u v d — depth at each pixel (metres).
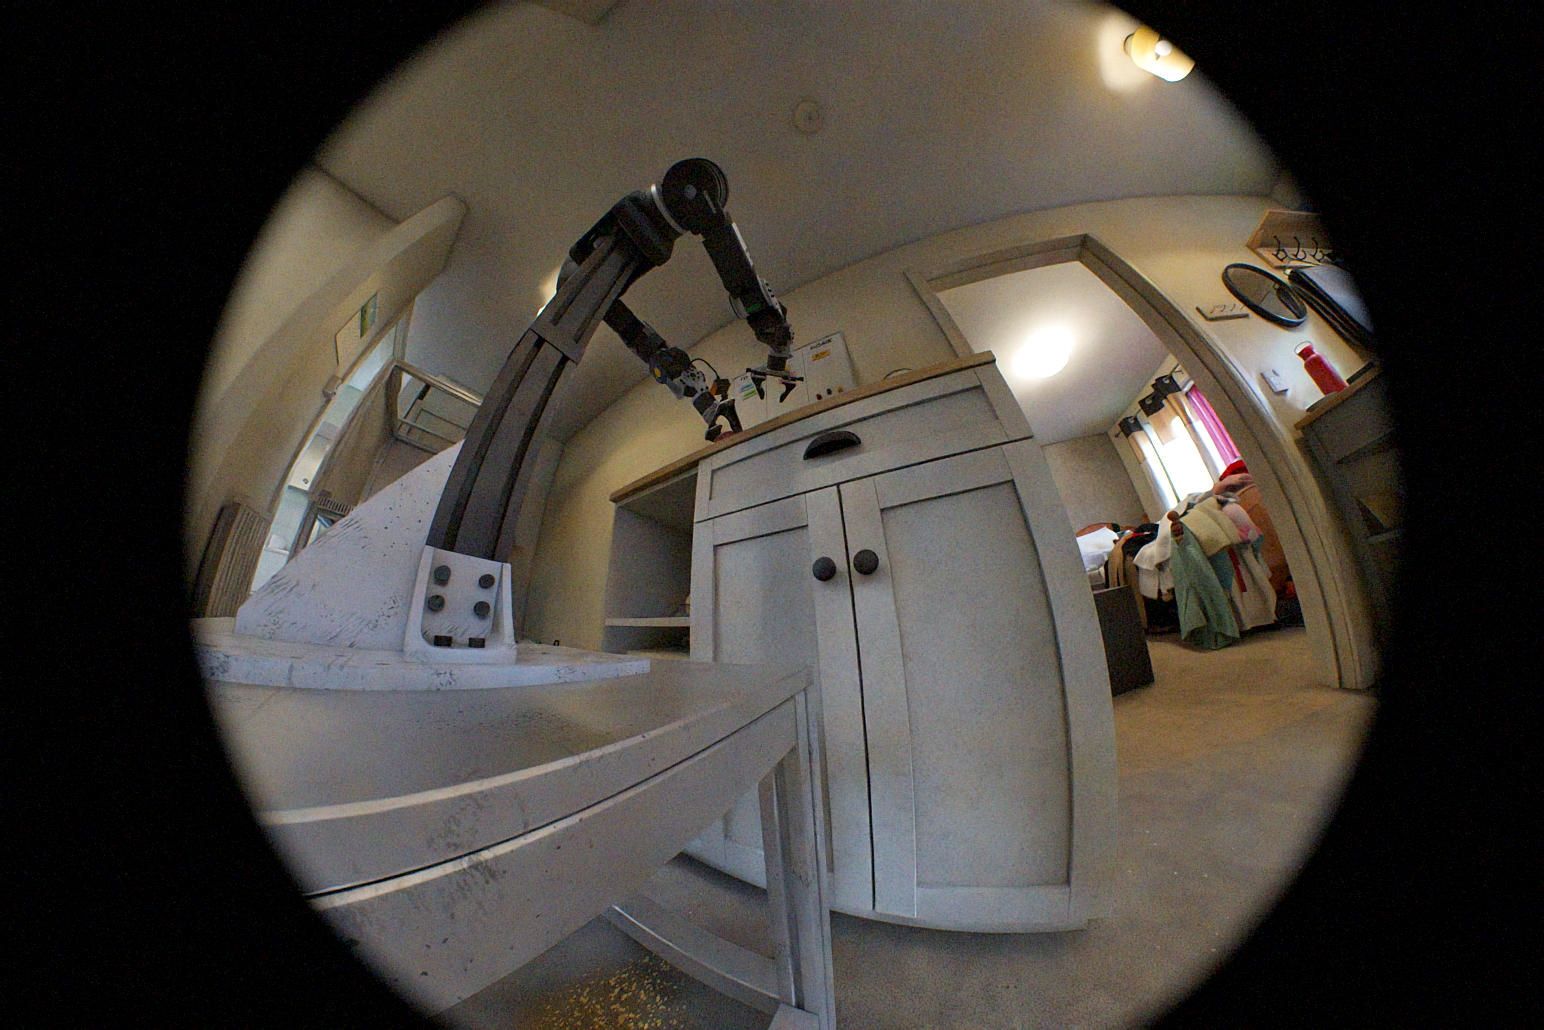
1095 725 0.199
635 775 0.066
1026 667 0.260
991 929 0.174
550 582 1.761
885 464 0.405
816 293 1.323
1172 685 0.597
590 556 1.540
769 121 0.633
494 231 0.746
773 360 0.717
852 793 0.290
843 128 0.662
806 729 0.188
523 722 0.068
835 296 1.245
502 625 0.134
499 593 0.149
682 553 0.960
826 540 0.412
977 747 0.256
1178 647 0.876
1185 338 0.492
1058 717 0.226
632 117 0.532
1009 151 0.633
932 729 0.285
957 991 0.110
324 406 0.407
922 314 0.974
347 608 0.068
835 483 0.434
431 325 1.011
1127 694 0.697
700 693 0.135
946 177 0.810
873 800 0.277
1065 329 1.514
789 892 0.141
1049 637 0.257
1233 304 0.352
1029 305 1.401
